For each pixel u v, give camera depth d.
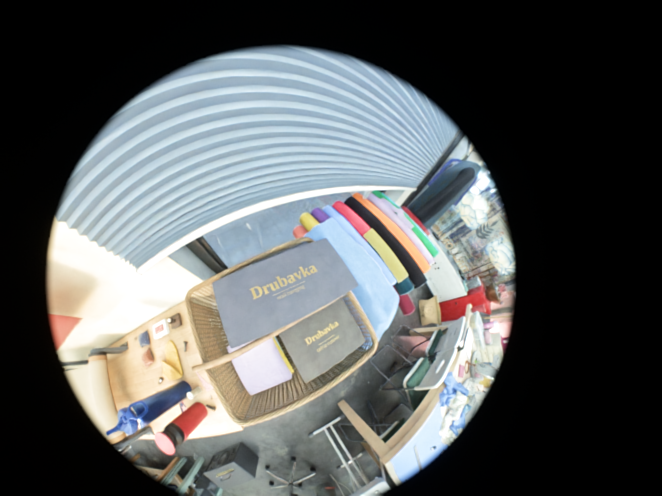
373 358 0.969
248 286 0.220
